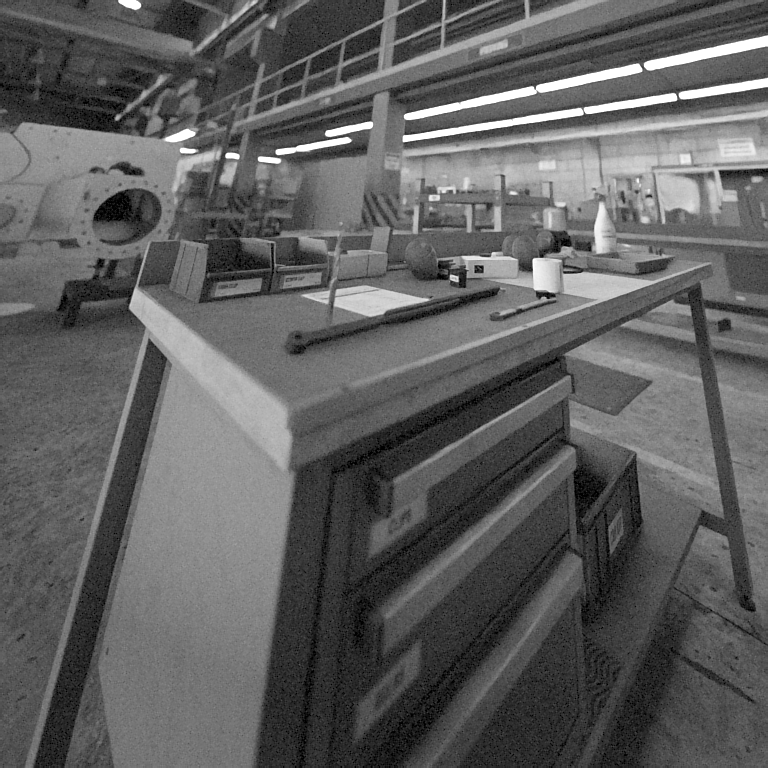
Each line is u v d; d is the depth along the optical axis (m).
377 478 0.364
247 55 14.132
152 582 0.524
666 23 3.621
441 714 0.364
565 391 0.588
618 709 0.714
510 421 0.488
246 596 0.389
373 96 6.512
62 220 3.096
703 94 5.447
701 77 5.183
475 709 0.371
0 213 2.742
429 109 6.898
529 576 0.498
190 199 7.205
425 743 0.344
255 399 0.351
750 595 1.083
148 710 0.447
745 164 4.776
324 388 0.347
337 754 0.307
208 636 0.412
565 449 0.572
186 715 0.400
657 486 1.293
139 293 0.715
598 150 6.779
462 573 0.392
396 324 0.545
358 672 0.331
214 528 0.460
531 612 0.460
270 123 8.960
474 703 0.373
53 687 0.548
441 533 0.416
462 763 0.379
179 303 0.624
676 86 5.568
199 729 0.381
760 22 3.482
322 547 0.335
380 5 10.379
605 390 2.399
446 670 0.388
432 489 0.419
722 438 1.210
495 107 6.973
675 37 3.806
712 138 5.725
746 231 2.998
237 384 0.380
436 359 0.419
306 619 0.316
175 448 0.591
